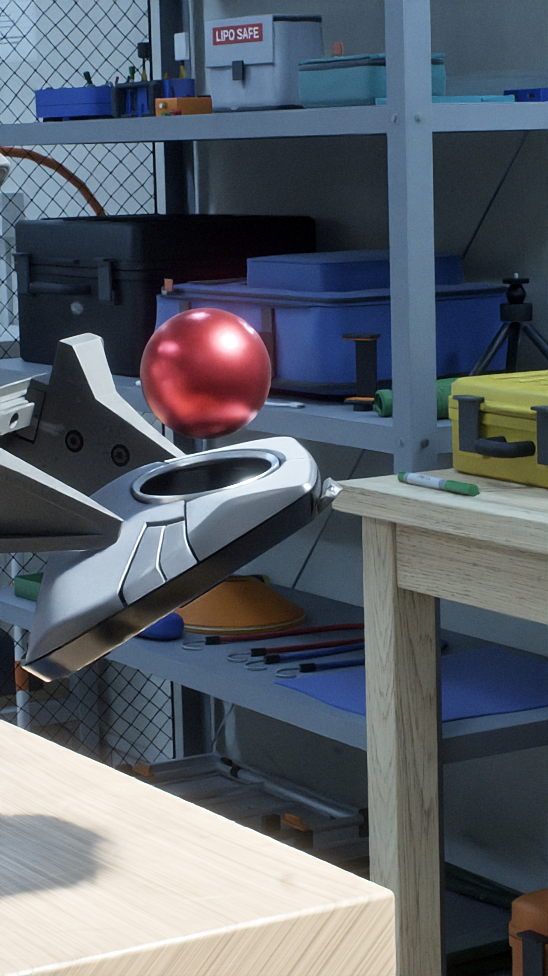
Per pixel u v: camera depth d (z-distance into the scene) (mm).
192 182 3781
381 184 3373
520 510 2298
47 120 3563
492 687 2938
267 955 787
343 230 3467
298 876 830
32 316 3569
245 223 3355
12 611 3564
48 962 749
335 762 3626
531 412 2420
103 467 883
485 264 3184
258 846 867
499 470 2495
